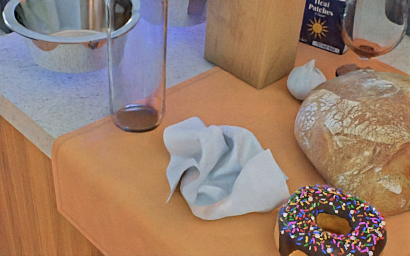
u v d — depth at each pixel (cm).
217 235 56.6
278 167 61.3
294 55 79.9
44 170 78.6
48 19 79.7
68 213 70.6
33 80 76.5
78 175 64.4
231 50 78.6
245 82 79.4
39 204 85.1
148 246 58.8
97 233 66.7
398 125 58.2
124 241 62.3
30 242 95.0
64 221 80.6
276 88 78.7
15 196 91.5
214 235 56.6
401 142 57.5
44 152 70.9
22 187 87.5
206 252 54.5
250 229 57.6
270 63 76.5
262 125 71.7
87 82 76.9
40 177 80.7
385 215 60.4
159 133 69.0
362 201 55.3
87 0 80.5
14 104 71.9
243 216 59.0
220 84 78.6
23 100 72.7
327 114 62.1
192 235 56.1
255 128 71.1
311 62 74.9
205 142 60.3
